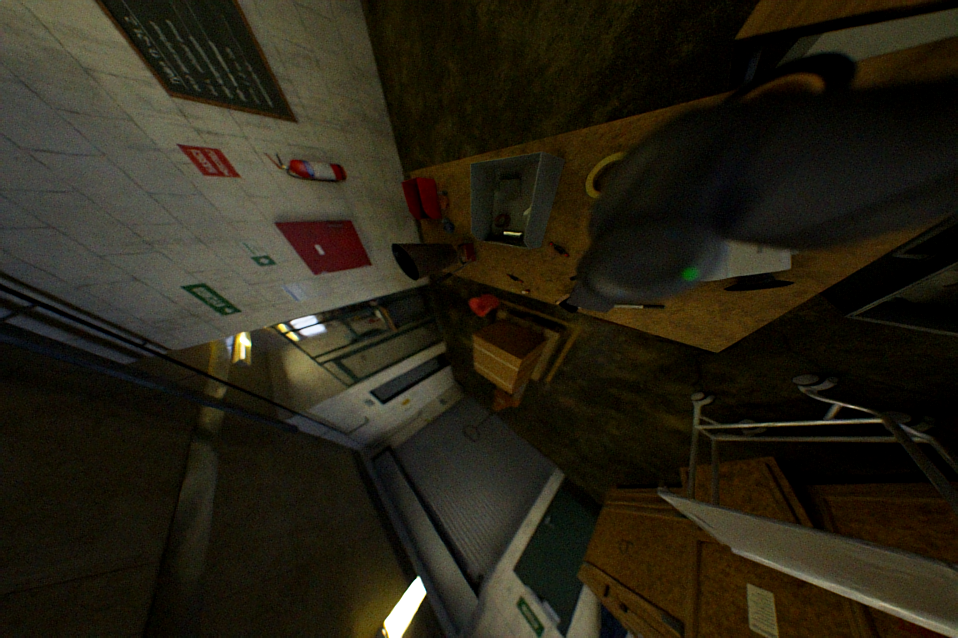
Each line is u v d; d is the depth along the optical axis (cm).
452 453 456.8
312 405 309.4
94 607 85.4
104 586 90.6
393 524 356.3
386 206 223.4
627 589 163.6
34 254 114.3
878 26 44.0
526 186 62.3
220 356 279.8
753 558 81.0
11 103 93.1
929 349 72.6
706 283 47.4
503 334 197.1
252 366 334.6
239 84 127.1
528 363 193.4
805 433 110.5
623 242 12.4
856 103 9.0
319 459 307.0
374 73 163.4
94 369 129.2
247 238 166.1
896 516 86.9
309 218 185.4
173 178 129.9
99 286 133.2
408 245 91.6
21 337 108.6
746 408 123.0
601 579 195.4
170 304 157.8
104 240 125.8
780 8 28.6
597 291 15.4
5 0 83.5
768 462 128.5
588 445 282.7
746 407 122.7
